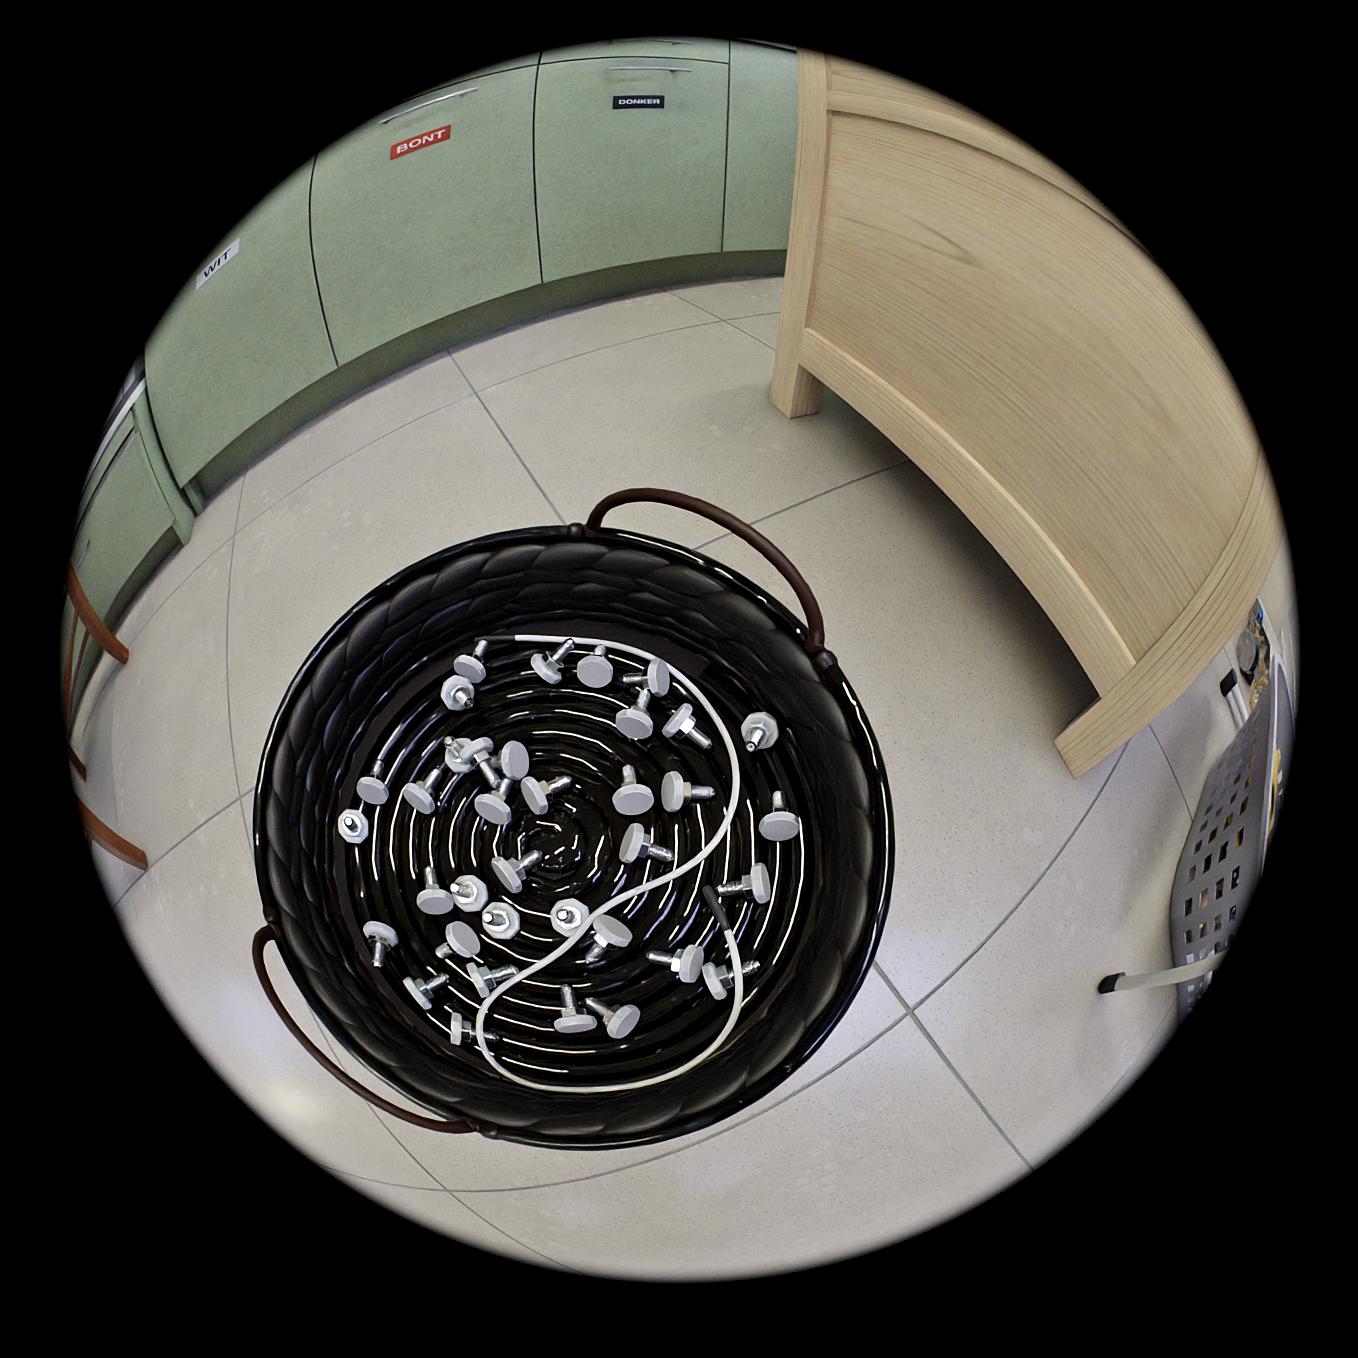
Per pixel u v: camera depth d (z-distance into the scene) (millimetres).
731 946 315
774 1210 198
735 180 679
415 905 339
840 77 153
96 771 316
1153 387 179
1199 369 109
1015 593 513
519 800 388
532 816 382
